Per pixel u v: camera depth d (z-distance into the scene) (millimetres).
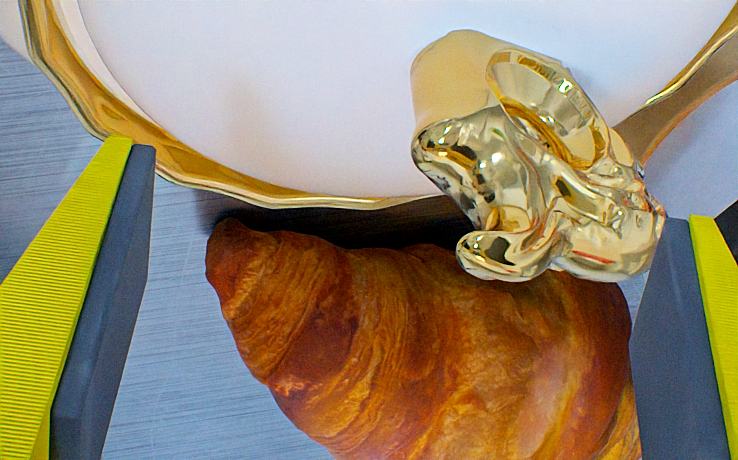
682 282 128
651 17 171
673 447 121
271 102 170
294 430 447
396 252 375
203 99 173
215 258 360
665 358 128
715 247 131
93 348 113
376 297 365
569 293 380
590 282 382
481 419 371
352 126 172
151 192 134
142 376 409
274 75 166
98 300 117
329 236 383
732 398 116
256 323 363
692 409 117
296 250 363
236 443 445
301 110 170
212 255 361
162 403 421
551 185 153
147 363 405
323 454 461
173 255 374
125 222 125
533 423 377
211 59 167
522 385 374
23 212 350
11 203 347
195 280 384
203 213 365
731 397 116
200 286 386
